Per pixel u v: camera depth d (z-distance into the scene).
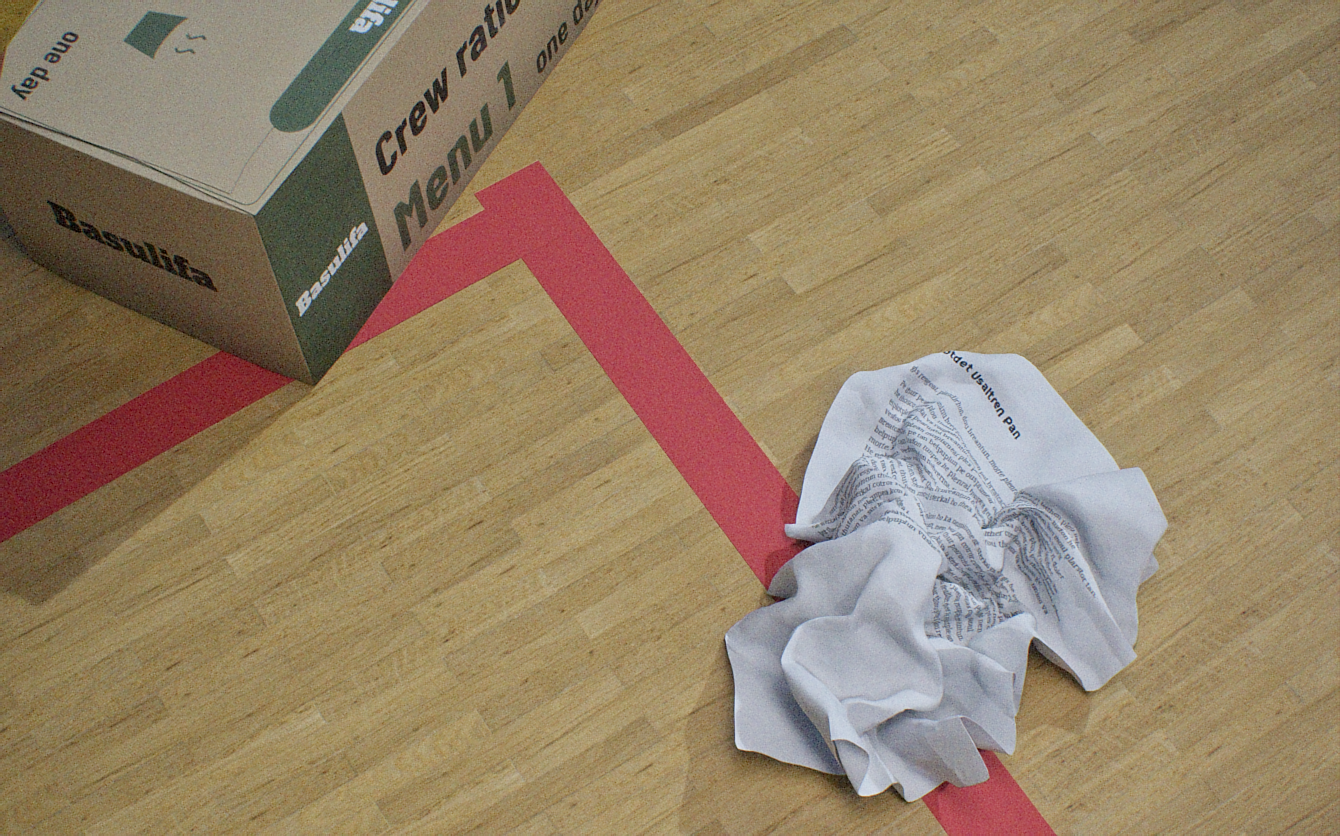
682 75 0.970
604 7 0.996
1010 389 0.862
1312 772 0.775
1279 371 0.864
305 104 0.841
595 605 0.838
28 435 0.902
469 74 0.912
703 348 0.894
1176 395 0.863
